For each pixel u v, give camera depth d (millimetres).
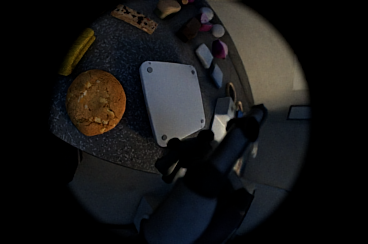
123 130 136
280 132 728
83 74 80
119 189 806
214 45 281
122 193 821
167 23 181
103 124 102
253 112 59
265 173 675
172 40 194
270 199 497
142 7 130
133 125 147
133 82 144
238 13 234
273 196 492
